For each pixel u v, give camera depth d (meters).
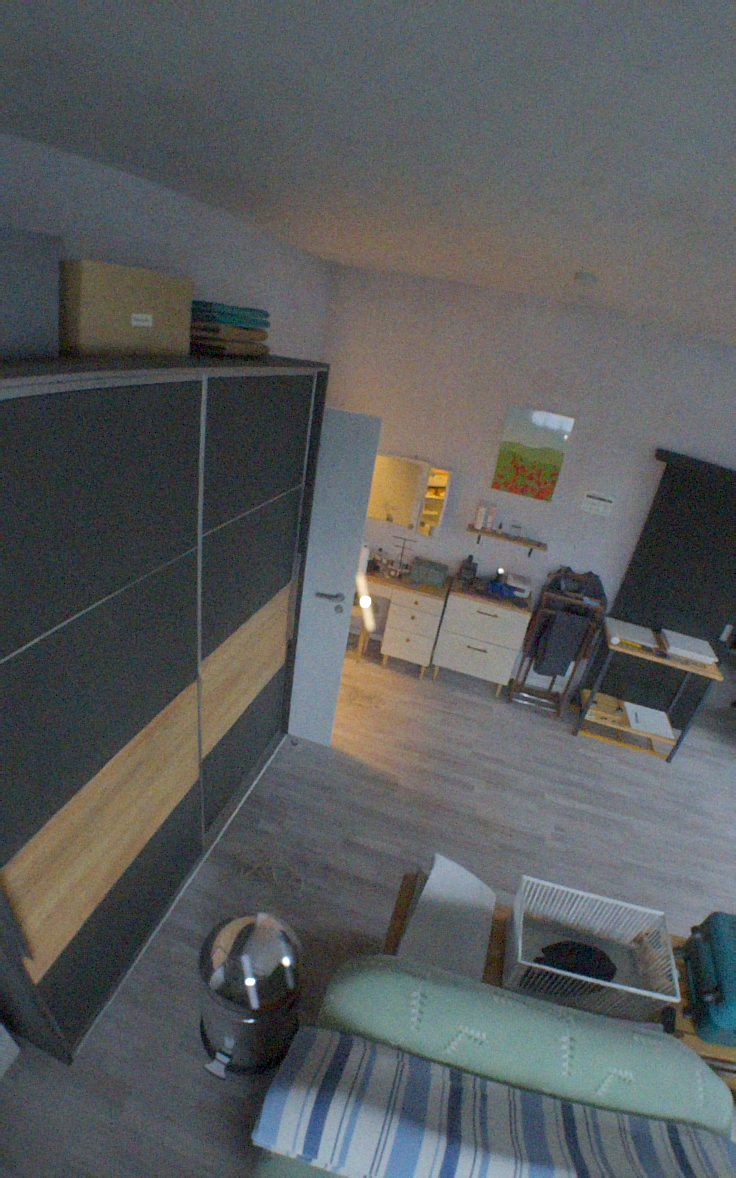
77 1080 1.550
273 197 1.781
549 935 1.910
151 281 1.223
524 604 3.784
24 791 1.137
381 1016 1.287
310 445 2.393
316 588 2.853
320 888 2.455
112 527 1.219
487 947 1.817
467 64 0.673
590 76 0.621
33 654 1.073
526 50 0.591
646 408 3.251
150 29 0.606
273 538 2.315
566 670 3.789
